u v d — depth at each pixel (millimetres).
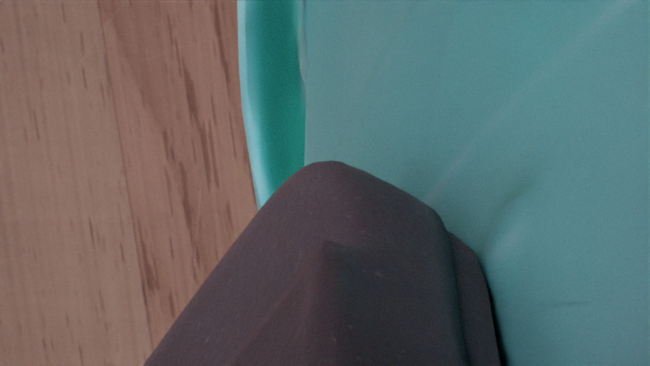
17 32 394
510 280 121
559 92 127
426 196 137
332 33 178
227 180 408
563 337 114
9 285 409
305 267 114
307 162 187
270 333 113
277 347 110
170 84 401
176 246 411
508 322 120
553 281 117
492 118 132
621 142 118
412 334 109
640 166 115
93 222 408
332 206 121
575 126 123
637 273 111
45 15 394
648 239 111
